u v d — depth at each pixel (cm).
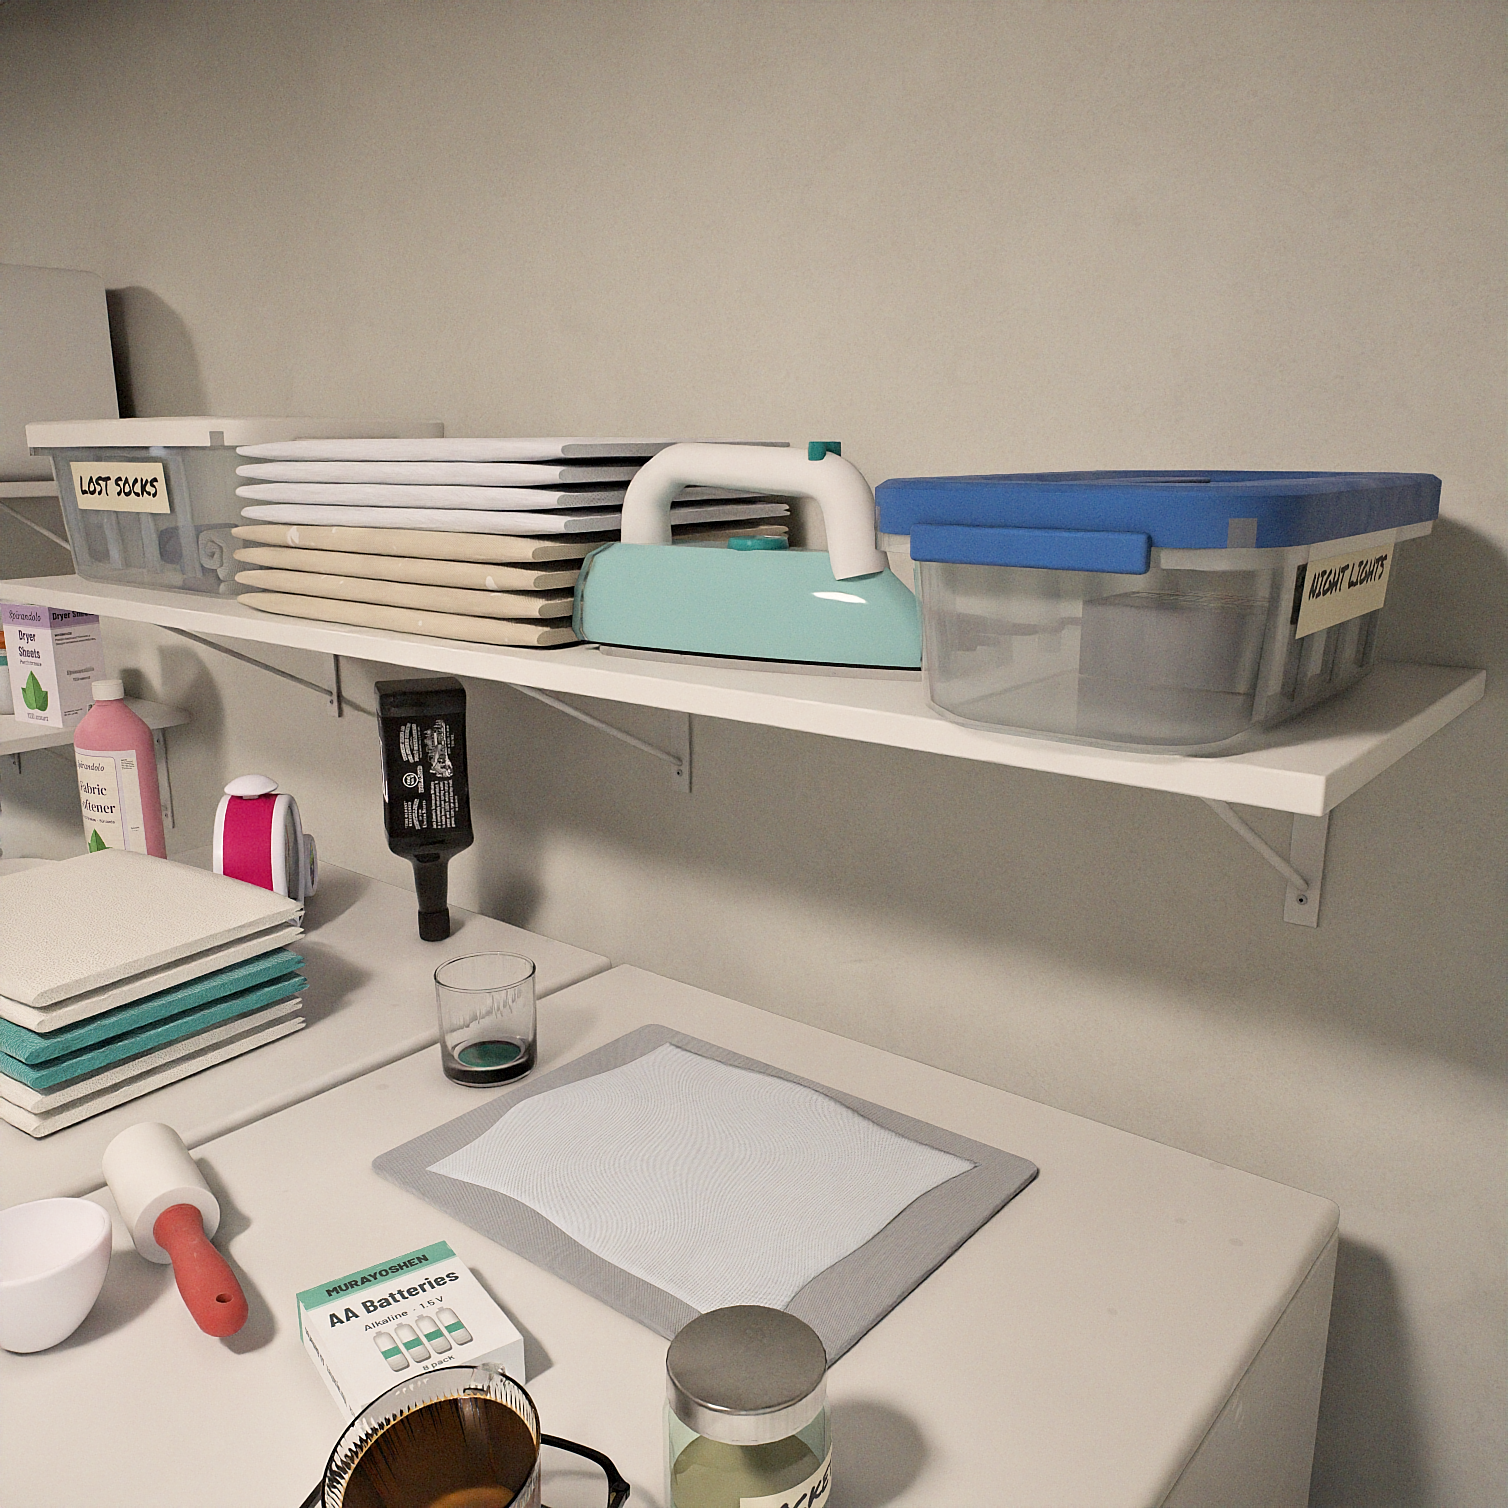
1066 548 58.2
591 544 95.4
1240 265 90.2
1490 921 87.6
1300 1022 97.1
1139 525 56.5
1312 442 89.3
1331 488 59.7
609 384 129.5
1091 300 97.2
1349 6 83.1
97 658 186.2
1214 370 92.5
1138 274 94.7
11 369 171.0
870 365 110.2
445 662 95.7
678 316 122.4
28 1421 68.8
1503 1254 90.9
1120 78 93.0
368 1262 82.3
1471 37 79.3
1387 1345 97.3
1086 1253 83.0
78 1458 66.3
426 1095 103.5
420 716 127.4
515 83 130.2
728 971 133.7
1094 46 93.7
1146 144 92.7
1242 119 88.4
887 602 81.3
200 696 192.1
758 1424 57.1
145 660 200.9
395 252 146.4
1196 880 100.2
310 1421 68.8
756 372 117.9
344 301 153.8
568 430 134.2
